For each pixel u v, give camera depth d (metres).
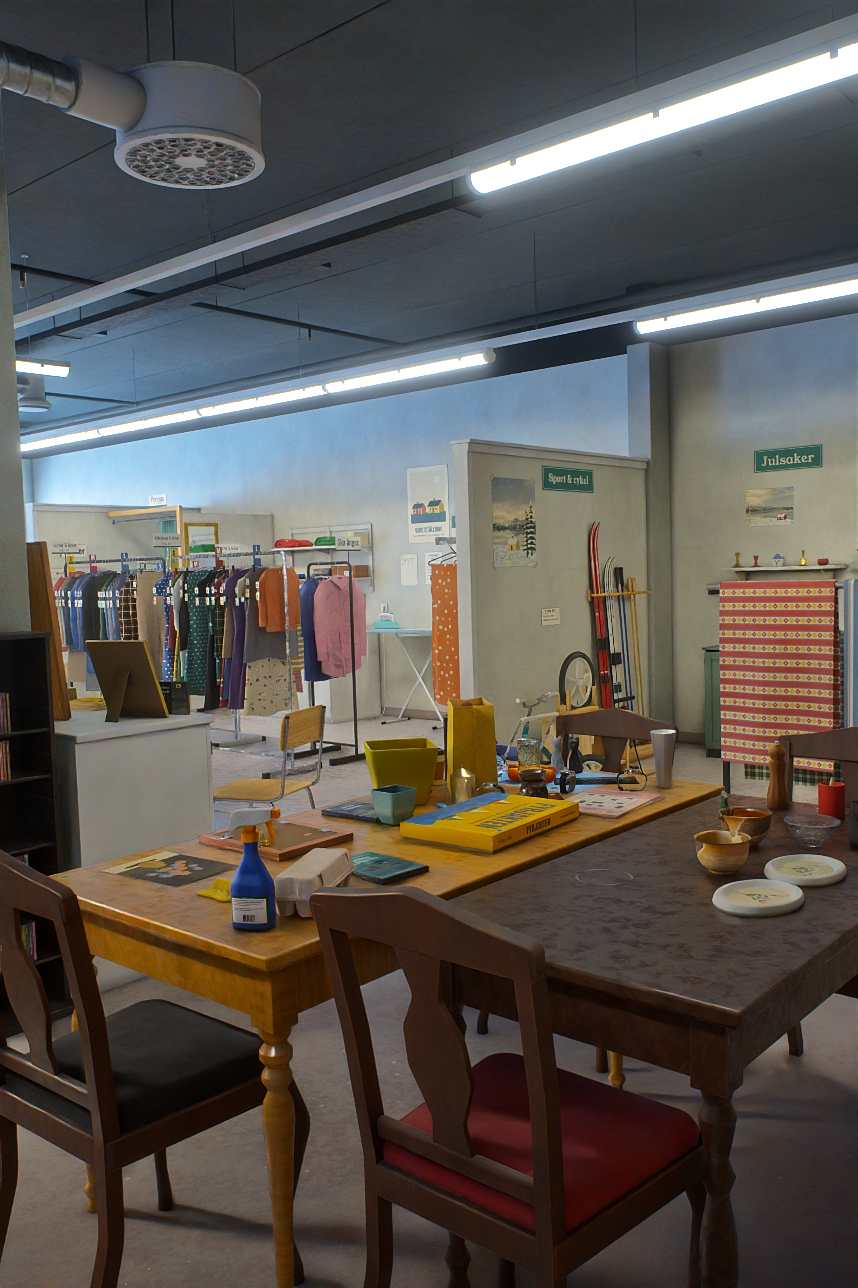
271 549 11.434
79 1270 2.209
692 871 2.309
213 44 4.236
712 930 1.936
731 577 8.074
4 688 3.560
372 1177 1.751
